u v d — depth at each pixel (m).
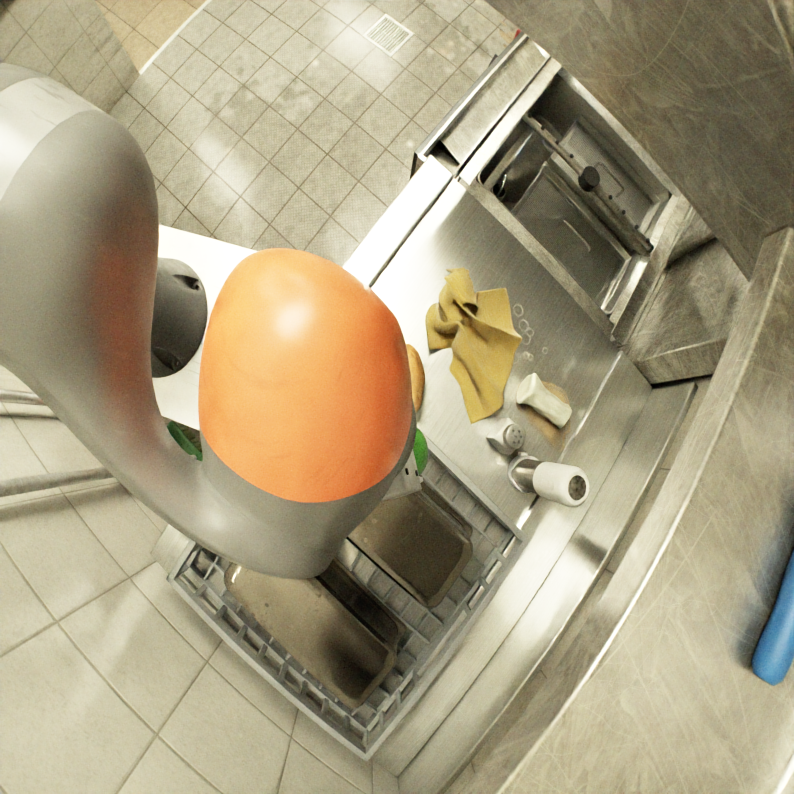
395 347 0.204
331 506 0.203
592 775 0.214
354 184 1.730
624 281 0.973
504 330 0.817
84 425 0.165
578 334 0.836
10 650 0.344
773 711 0.225
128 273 0.173
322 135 1.735
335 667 0.634
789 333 0.243
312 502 0.197
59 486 0.594
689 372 0.692
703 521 0.229
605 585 0.632
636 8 0.324
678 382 0.766
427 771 0.681
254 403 0.178
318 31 1.770
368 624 0.659
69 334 0.149
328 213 1.715
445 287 0.768
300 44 1.759
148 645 0.550
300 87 1.744
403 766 0.745
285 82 1.741
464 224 0.833
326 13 1.779
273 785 0.512
